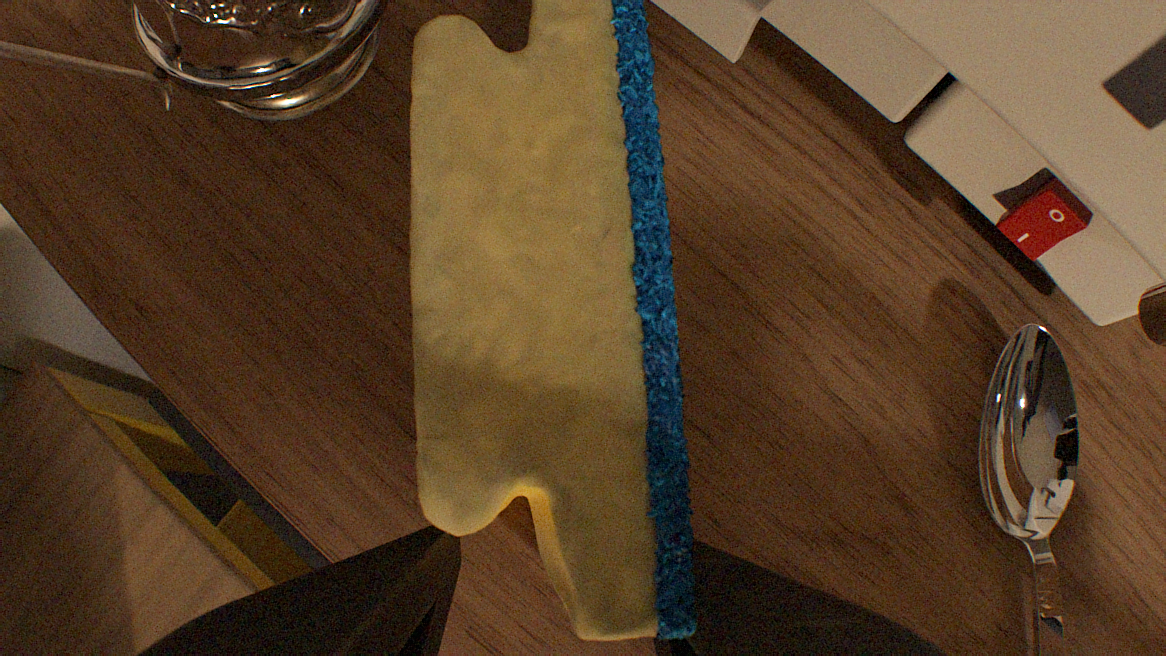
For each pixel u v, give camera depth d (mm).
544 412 91
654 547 88
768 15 225
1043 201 193
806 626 86
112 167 229
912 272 235
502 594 211
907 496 222
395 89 238
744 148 240
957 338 232
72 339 495
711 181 237
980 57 163
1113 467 227
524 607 211
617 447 90
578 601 87
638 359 93
